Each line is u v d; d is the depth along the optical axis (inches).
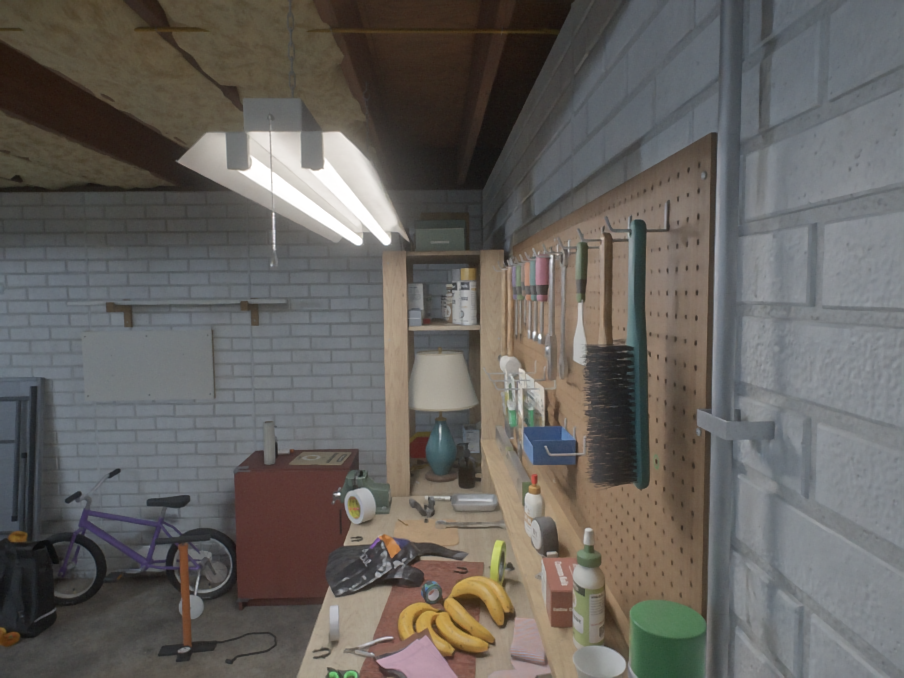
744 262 21.91
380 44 81.76
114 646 111.91
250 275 134.83
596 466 26.95
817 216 18.02
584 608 32.31
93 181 128.45
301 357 136.49
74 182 133.17
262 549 122.54
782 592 19.87
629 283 26.63
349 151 33.09
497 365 90.04
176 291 134.56
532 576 41.66
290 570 123.04
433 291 136.28
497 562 59.58
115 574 121.97
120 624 119.38
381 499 83.99
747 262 21.70
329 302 135.93
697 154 23.47
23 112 82.51
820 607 18.12
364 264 135.37
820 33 17.62
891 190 15.06
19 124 87.05
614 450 27.29
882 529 15.33
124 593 131.79
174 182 131.33
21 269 133.21
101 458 136.80
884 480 15.25
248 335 135.75
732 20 19.78
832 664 17.33
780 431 19.79
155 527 138.34
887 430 15.35
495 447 76.27
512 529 49.92
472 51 84.48
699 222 23.37
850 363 16.42
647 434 26.39
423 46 82.58
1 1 50.42
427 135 129.38
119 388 134.47
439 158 140.35
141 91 70.29
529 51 84.69
